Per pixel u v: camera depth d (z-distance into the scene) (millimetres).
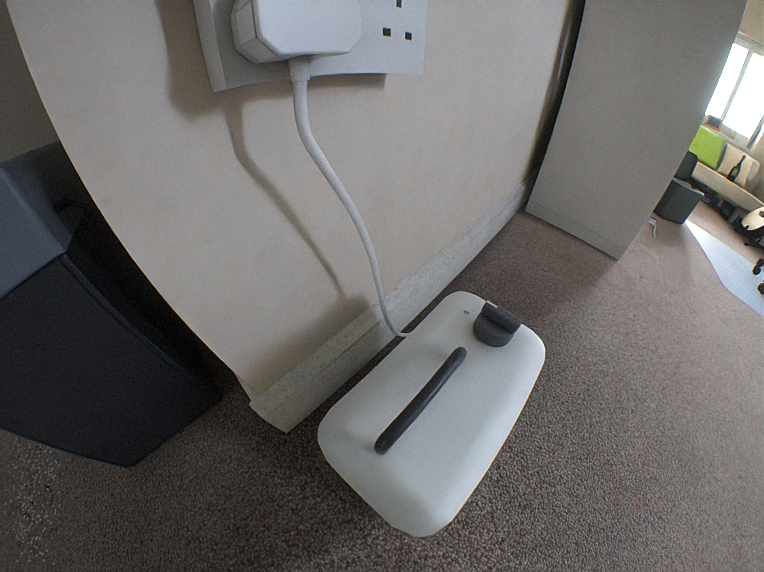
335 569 203
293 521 244
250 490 267
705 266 641
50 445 134
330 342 318
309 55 83
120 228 94
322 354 311
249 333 208
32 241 94
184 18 63
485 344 201
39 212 96
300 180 170
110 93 60
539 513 236
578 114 513
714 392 290
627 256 655
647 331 438
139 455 254
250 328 206
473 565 200
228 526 226
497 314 192
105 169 75
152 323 256
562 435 312
